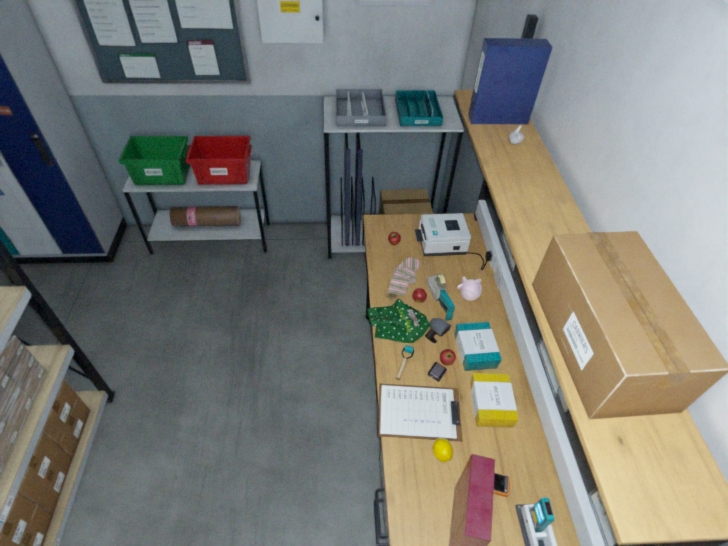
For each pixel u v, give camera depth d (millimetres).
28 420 2184
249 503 2536
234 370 3064
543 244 1511
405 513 1684
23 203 3163
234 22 2815
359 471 2663
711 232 1095
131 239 3827
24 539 2140
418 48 2994
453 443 1857
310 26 2759
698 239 1134
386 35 2926
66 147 3058
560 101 1805
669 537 958
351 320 3352
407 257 2519
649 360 998
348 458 2709
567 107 1753
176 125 3300
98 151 3419
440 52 3020
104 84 3063
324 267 3681
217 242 3831
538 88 1869
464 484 1534
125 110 3200
